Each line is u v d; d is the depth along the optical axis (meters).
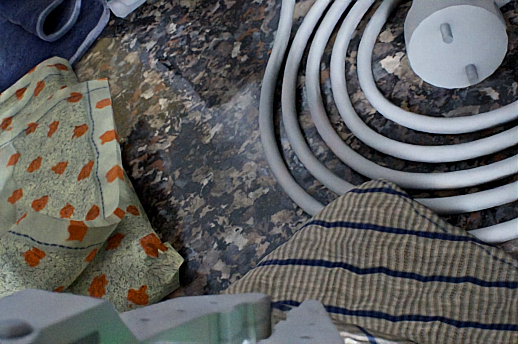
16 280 0.326
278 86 0.392
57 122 0.413
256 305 0.182
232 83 0.409
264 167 0.366
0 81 0.510
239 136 0.385
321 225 0.308
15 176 0.409
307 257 0.304
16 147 0.424
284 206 0.347
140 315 0.169
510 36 0.342
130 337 0.147
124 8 0.471
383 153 0.339
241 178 0.369
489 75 0.334
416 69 0.333
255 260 0.338
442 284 0.285
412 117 0.334
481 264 0.283
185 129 0.405
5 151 0.426
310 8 0.413
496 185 0.305
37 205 0.388
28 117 0.433
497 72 0.335
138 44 0.466
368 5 0.390
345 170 0.343
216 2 0.454
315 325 0.164
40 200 0.389
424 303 0.284
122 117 0.435
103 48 0.481
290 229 0.339
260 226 0.347
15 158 0.419
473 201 0.299
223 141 0.388
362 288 0.294
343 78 0.368
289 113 0.369
